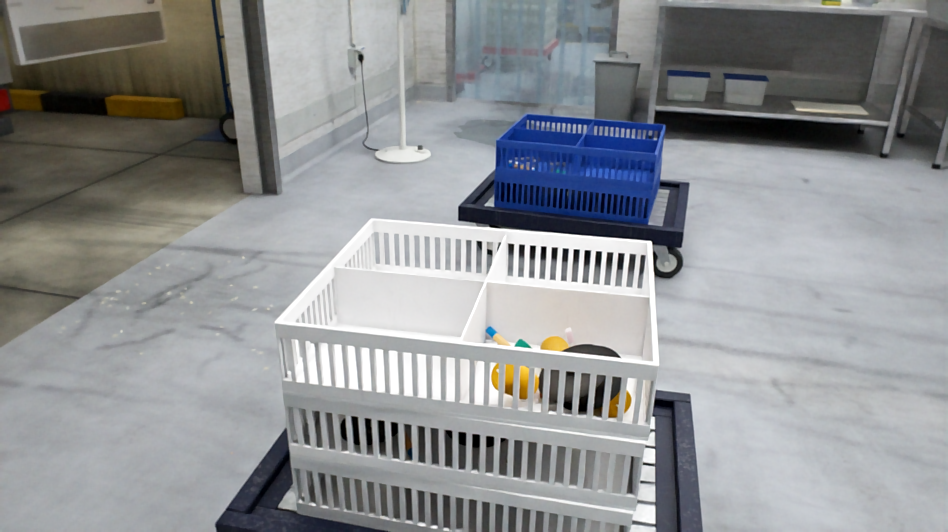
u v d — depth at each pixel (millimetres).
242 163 3546
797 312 2502
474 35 6641
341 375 1245
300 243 3021
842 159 4289
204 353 2219
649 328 1191
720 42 4983
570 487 1163
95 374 2103
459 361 1108
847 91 4899
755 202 3555
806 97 4886
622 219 2708
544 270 2800
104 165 4028
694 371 2154
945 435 1875
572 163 2683
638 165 2851
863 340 2328
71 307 2482
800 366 2183
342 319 1406
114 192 3603
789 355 2241
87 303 2510
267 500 1362
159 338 2298
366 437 1293
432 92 5642
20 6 3311
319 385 1181
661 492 1393
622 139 2829
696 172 4003
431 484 1224
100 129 4783
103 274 2727
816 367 2178
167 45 4938
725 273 2791
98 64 5135
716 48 5005
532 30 7310
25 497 1633
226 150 4322
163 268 2782
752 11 4853
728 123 5096
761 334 2360
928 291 2663
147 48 4985
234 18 3247
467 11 6910
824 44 4824
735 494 1673
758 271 2811
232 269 2780
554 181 2733
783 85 4987
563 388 1091
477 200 2926
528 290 1301
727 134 4804
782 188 3764
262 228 3172
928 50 4680
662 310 2507
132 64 5066
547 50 6905
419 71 5602
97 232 3114
